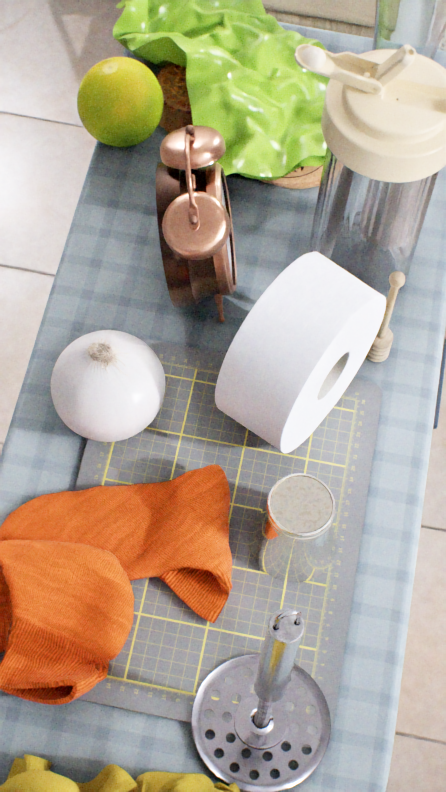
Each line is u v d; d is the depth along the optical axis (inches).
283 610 30.97
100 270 44.66
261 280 44.75
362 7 51.91
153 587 39.08
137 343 40.30
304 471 41.16
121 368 39.36
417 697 72.86
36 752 36.68
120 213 45.87
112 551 39.05
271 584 39.28
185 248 39.55
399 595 39.41
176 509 39.43
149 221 45.75
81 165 89.98
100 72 45.20
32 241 86.72
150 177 46.70
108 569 38.04
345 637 38.58
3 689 37.28
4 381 81.49
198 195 39.71
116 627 37.62
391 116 37.43
